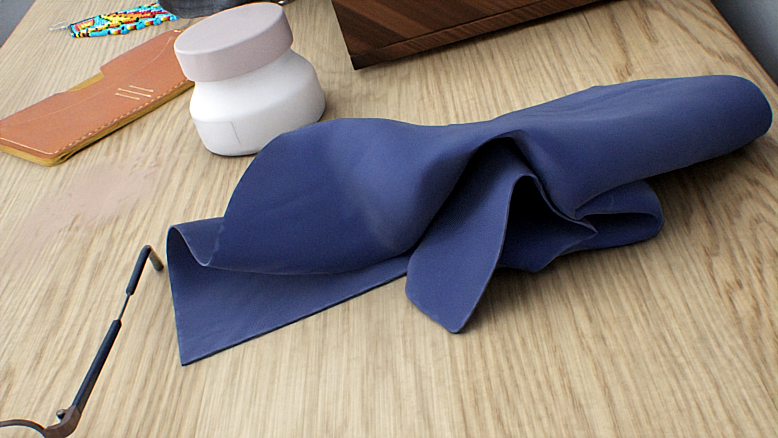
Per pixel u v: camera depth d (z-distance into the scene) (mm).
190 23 755
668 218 402
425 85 560
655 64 506
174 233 447
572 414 331
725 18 637
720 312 351
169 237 447
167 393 400
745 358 331
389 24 579
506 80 538
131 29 779
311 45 654
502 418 338
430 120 525
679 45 516
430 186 389
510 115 420
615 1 579
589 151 371
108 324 452
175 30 736
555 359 354
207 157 562
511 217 412
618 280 379
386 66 595
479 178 407
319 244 419
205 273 455
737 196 401
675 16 543
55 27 837
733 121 405
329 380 378
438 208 408
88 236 525
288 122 542
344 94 580
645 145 381
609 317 364
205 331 424
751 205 394
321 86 598
